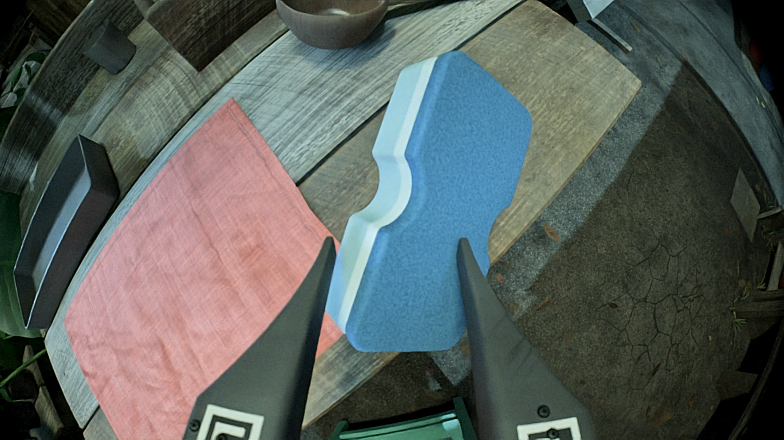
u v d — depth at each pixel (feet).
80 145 0.876
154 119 0.940
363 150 0.786
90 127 1.028
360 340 0.402
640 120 3.141
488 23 0.832
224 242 0.786
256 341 0.297
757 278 2.318
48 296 0.791
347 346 0.697
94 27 0.939
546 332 2.890
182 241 0.808
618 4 3.532
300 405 0.273
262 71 0.895
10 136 0.836
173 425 0.704
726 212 2.667
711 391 2.219
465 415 2.349
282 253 0.757
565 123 0.725
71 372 0.806
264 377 0.263
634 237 2.908
